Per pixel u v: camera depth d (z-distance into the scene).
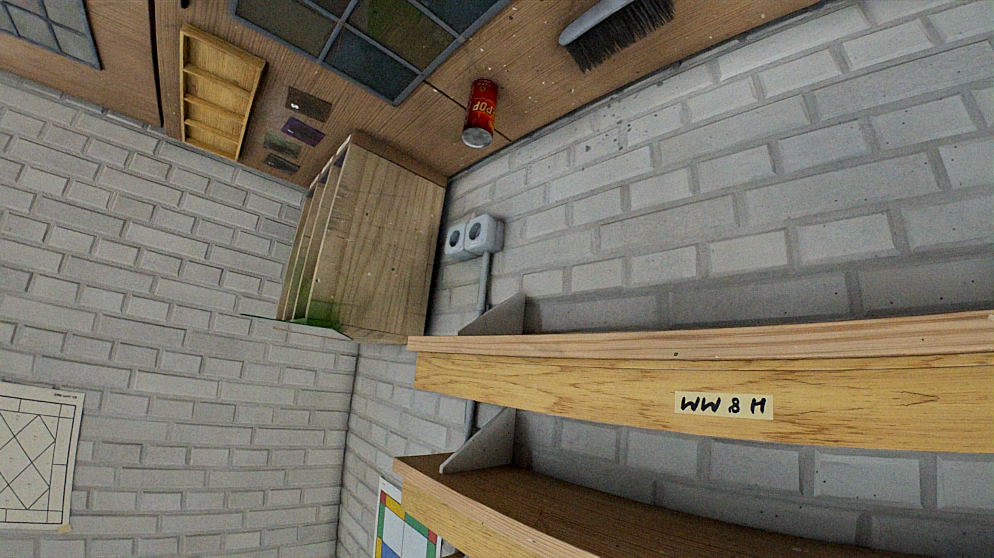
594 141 0.597
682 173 0.462
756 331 0.220
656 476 0.393
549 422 0.526
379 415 0.920
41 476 0.479
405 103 0.639
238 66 0.525
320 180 0.882
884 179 0.280
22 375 0.488
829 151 0.325
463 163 0.837
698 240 0.429
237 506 0.782
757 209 0.378
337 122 0.700
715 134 0.435
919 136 0.257
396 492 0.773
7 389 0.459
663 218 0.469
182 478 0.701
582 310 0.534
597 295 0.524
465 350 0.446
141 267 0.699
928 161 0.250
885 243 0.272
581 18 0.422
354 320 0.682
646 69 0.506
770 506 0.295
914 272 0.249
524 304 0.623
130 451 0.627
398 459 0.503
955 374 0.138
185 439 0.725
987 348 0.121
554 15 0.435
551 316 0.576
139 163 0.700
